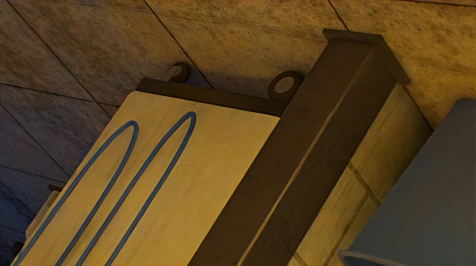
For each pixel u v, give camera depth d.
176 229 2.841
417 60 2.670
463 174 2.544
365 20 2.650
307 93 2.686
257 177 2.604
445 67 2.634
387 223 2.549
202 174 2.911
